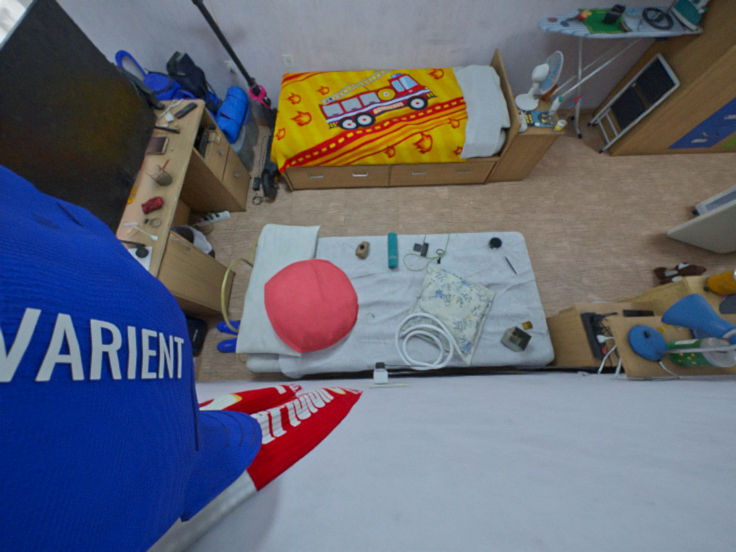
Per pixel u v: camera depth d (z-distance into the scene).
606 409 0.373
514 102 1.832
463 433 0.268
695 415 0.318
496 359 1.410
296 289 1.260
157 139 1.559
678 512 0.120
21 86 0.952
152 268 1.288
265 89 2.306
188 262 1.542
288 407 0.275
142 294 0.068
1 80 0.900
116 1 1.664
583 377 1.073
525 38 1.999
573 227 2.184
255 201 2.311
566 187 2.327
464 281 1.479
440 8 1.816
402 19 1.868
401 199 2.302
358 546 0.104
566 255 2.096
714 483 0.147
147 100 1.616
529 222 2.206
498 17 1.873
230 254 2.132
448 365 1.428
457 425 0.303
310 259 1.459
